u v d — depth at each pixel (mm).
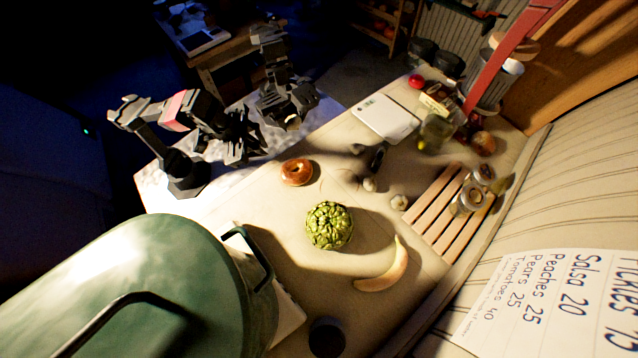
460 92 680
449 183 644
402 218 595
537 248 304
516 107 772
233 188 659
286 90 447
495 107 672
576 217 295
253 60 1839
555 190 386
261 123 997
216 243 269
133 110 462
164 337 194
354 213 619
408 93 878
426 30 2303
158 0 1575
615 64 555
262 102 473
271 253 562
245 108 472
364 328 464
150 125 2010
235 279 245
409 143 744
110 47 2965
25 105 1449
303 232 592
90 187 1379
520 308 246
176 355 187
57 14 2538
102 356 187
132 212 1517
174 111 345
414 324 415
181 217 286
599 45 552
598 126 463
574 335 197
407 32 2477
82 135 1661
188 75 2349
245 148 433
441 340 318
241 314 223
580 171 372
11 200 967
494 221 505
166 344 191
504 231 447
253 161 893
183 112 345
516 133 779
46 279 237
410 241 574
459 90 709
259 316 277
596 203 293
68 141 1486
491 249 438
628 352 178
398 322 467
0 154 1115
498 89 578
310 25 2986
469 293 372
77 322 202
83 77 2520
